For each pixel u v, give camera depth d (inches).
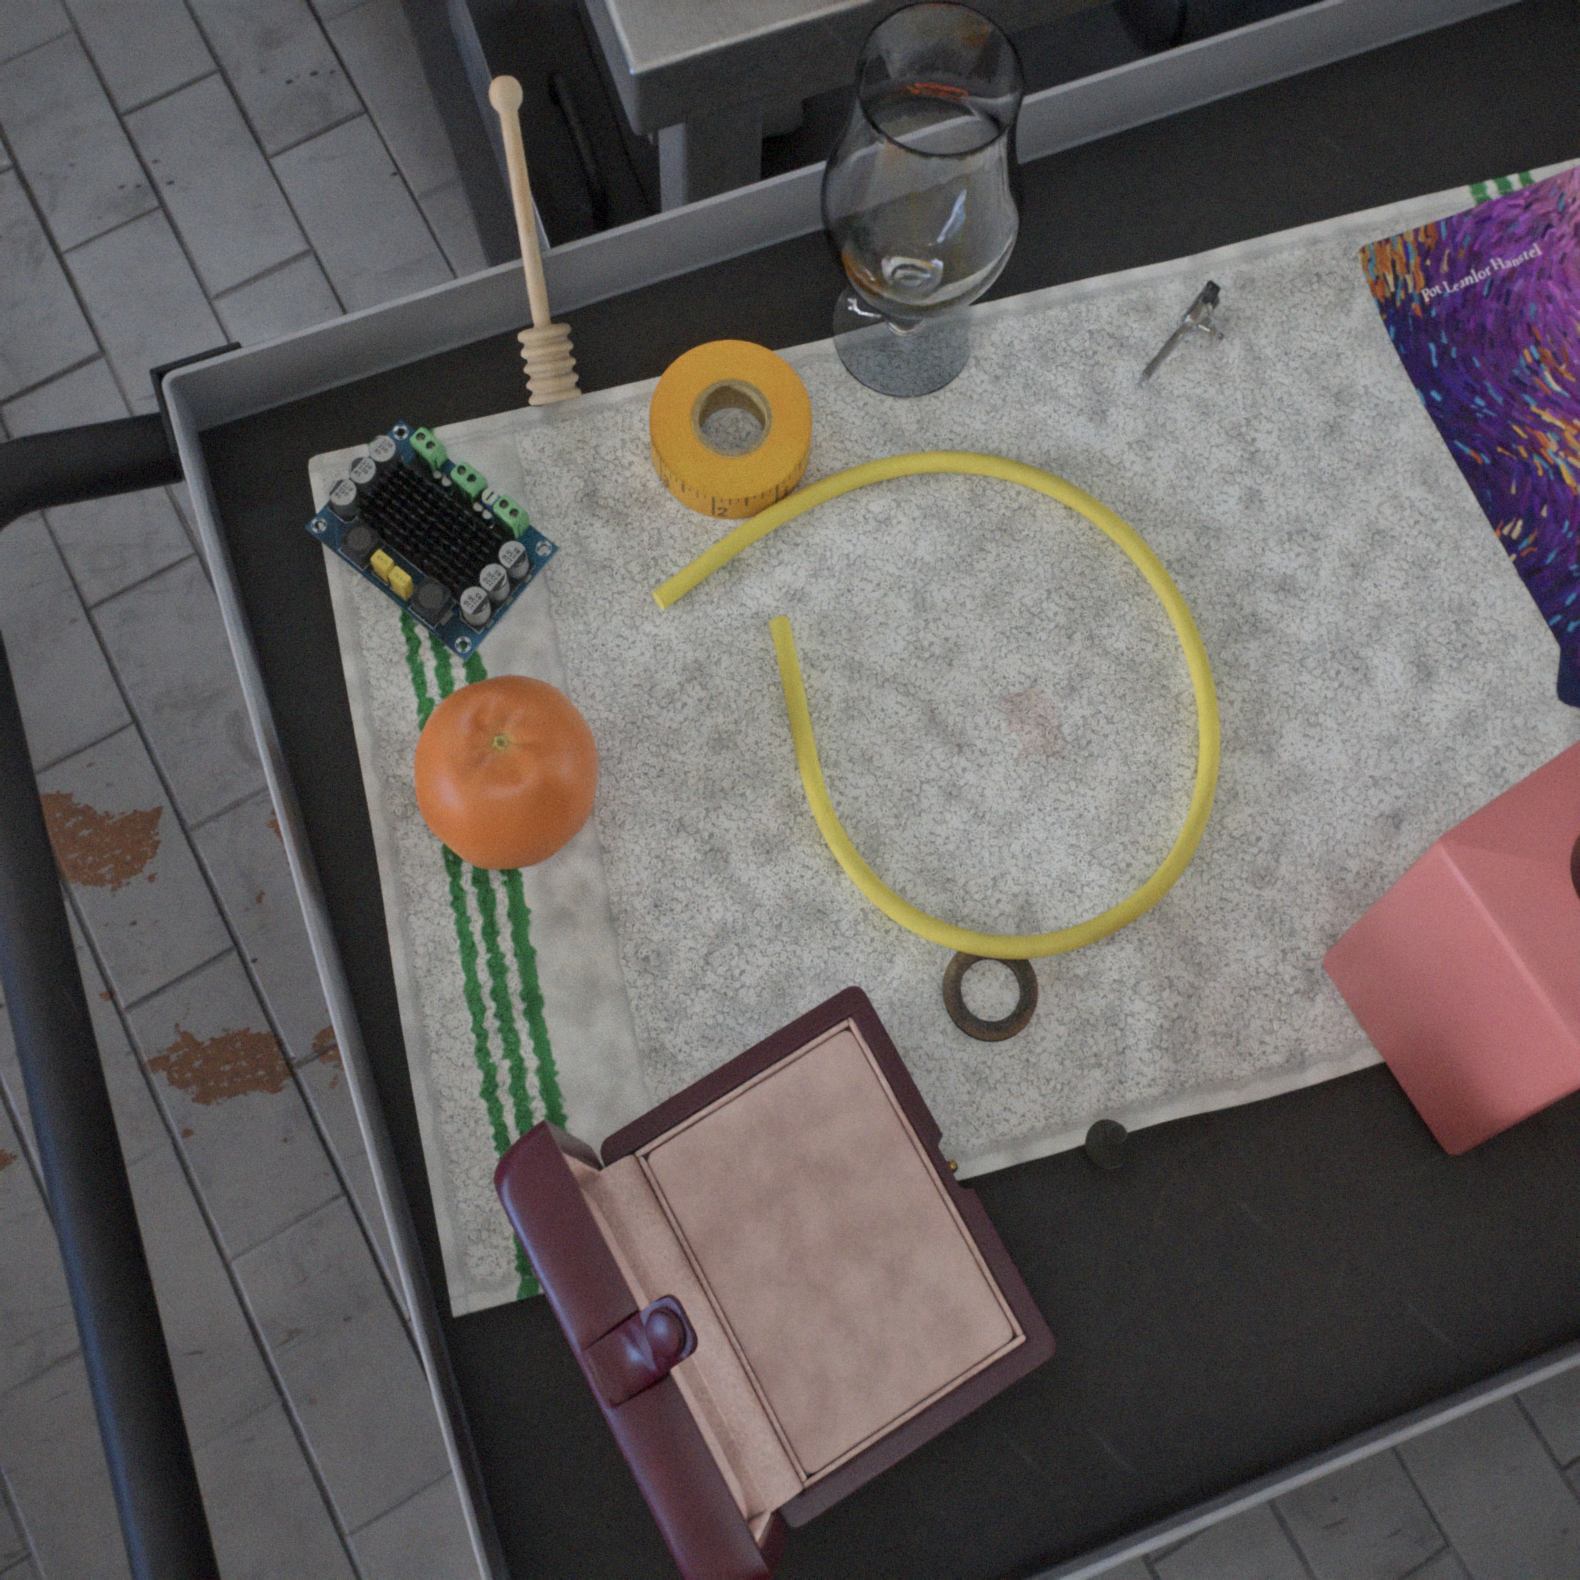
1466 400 30.73
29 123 70.03
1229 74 32.23
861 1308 25.52
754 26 31.38
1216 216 31.90
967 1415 26.04
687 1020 27.40
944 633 29.31
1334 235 31.65
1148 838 28.38
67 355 67.19
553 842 26.85
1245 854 28.36
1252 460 30.34
